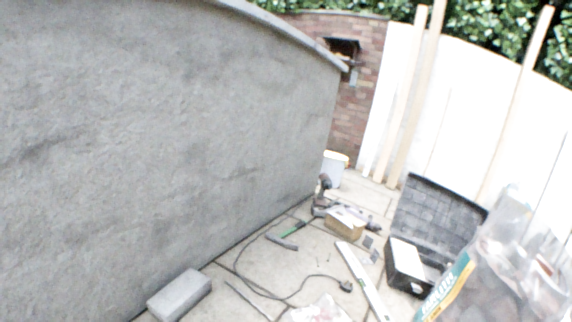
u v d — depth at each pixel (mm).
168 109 439
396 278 881
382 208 1568
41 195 318
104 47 233
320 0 1173
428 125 1552
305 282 901
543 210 1063
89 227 449
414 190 997
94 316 571
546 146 753
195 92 463
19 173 258
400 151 1730
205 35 360
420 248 1049
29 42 127
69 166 338
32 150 259
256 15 370
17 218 294
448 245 1024
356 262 986
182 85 424
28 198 297
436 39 861
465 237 966
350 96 1852
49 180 317
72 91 250
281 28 458
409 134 1589
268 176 970
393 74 1427
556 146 672
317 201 1274
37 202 317
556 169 772
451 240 1003
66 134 296
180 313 712
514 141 993
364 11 1065
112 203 467
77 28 168
